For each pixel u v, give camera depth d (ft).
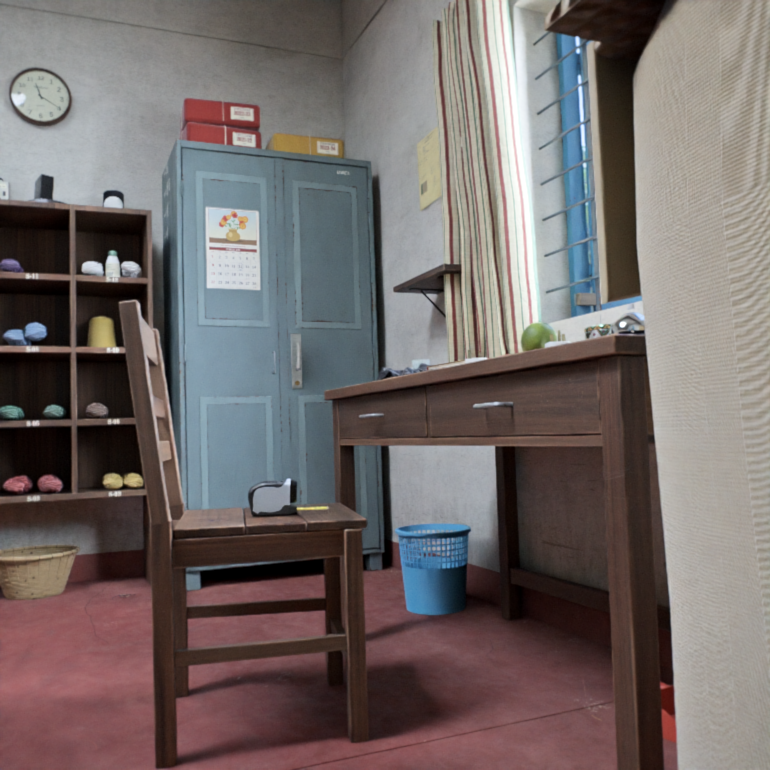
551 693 5.829
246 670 6.670
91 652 7.383
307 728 5.300
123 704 5.893
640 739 3.634
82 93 11.674
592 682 6.044
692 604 0.446
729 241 0.395
